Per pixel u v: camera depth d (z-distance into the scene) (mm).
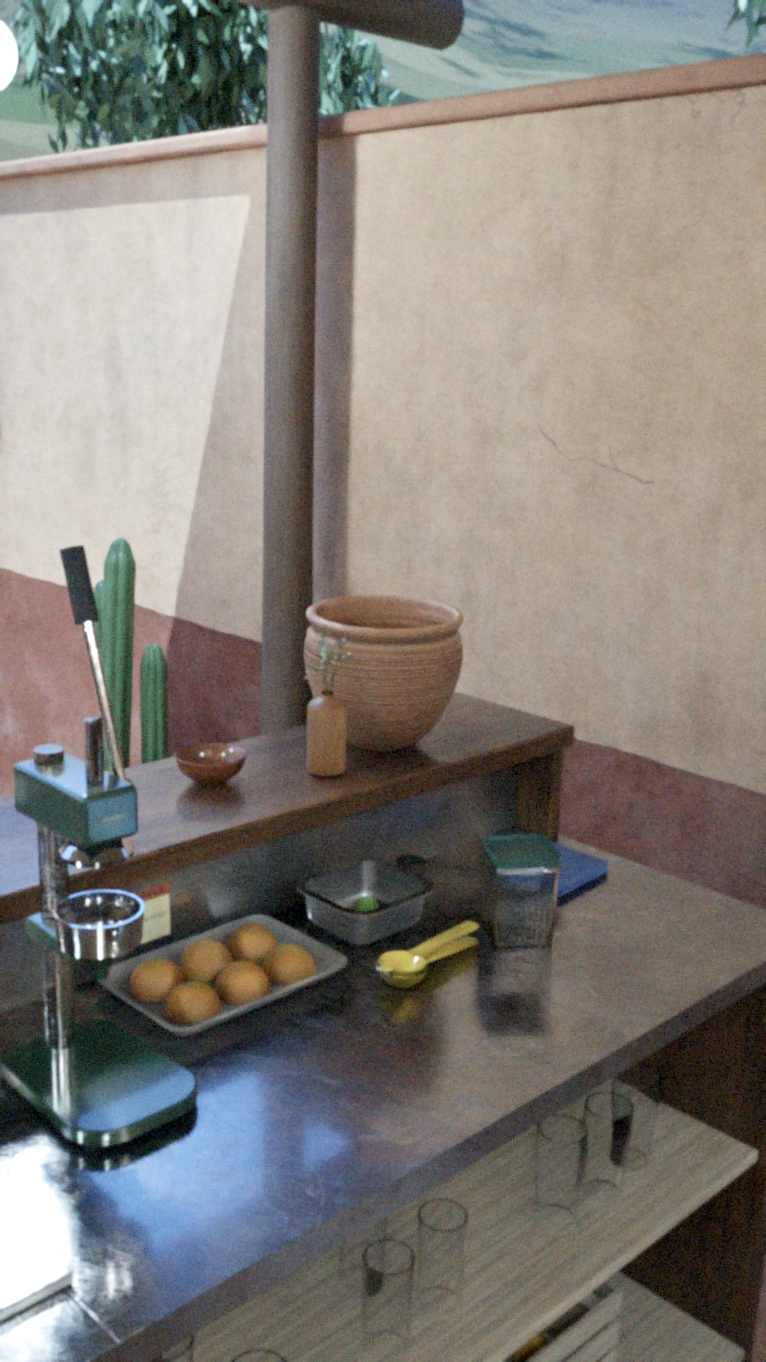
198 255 3632
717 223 2475
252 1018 1687
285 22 2959
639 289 2623
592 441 2765
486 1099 1523
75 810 1378
